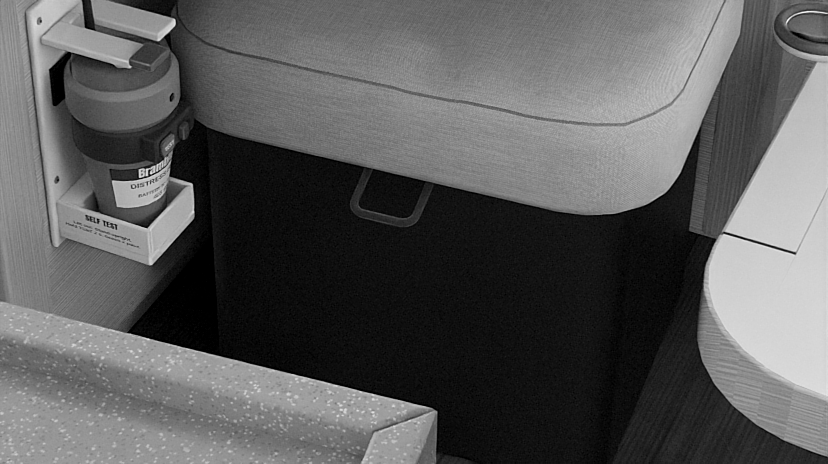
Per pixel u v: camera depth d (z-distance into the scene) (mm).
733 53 2068
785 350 1595
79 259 1965
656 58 1749
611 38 1767
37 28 1757
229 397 750
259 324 2030
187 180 2141
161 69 1788
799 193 1761
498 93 1719
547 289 1865
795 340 1604
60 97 1819
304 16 1802
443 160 1763
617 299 1858
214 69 1799
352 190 1881
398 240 1897
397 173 1796
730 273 1671
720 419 2098
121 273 2057
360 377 2022
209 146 1924
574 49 1756
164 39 2003
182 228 1903
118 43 1753
